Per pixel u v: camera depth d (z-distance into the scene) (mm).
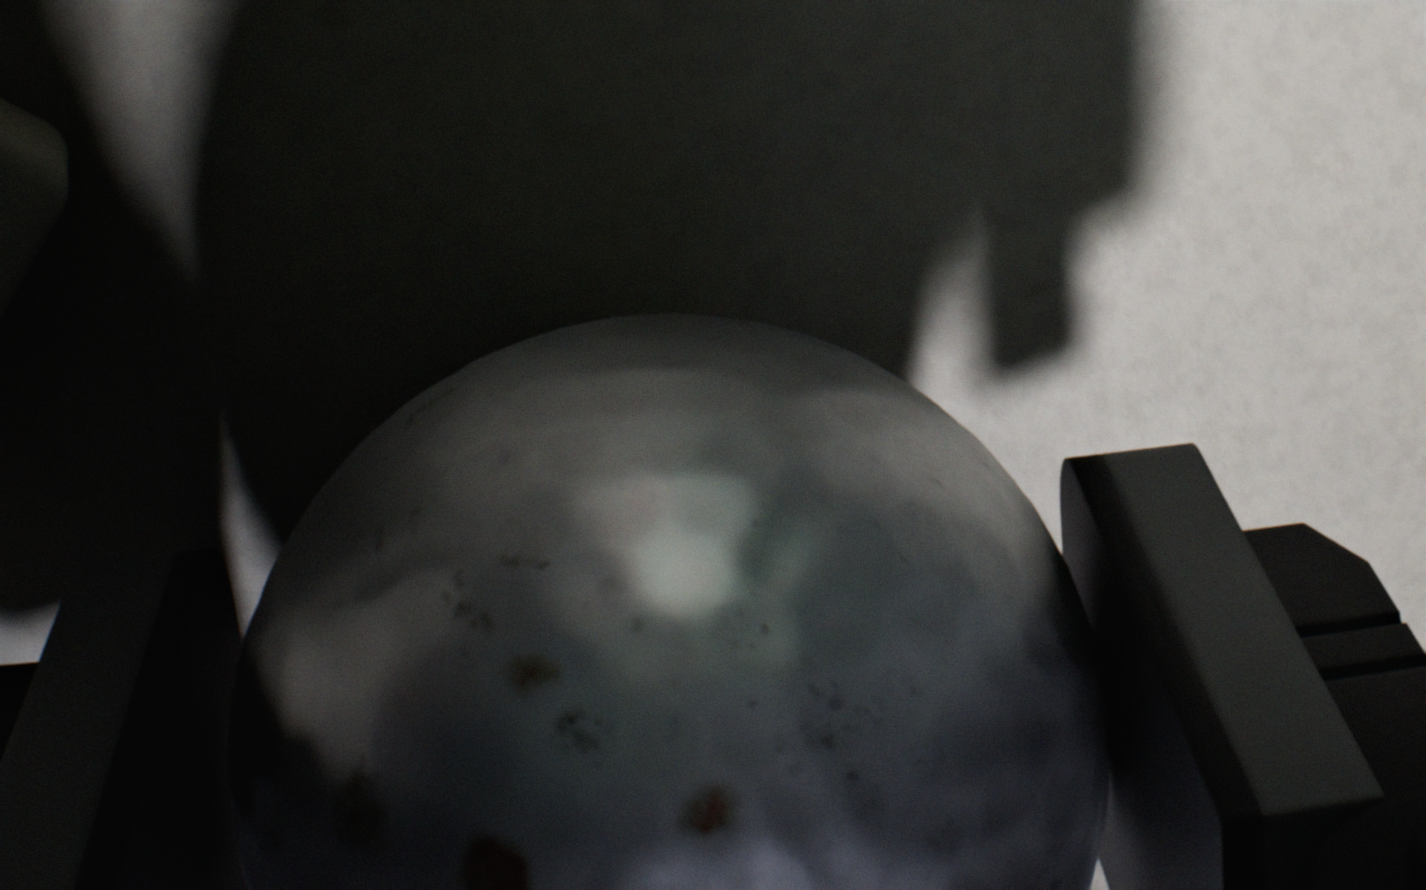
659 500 106
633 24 133
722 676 102
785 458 109
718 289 139
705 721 101
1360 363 157
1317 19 150
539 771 100
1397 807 95
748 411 111
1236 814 96
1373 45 152
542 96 132
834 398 114
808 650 103
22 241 115
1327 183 153
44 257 124
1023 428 148
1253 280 152
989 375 147
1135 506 122
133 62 123
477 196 132
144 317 126
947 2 140
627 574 103
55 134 120
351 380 132
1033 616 113
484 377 115
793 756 102
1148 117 147
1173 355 151
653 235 136
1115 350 149
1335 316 155
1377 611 119
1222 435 154
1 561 126
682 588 103
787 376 115
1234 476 155
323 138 128
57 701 106
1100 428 150
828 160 139
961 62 141
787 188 139
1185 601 113
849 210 141
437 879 100
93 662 109
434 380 133
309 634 107
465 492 107
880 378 120
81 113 123
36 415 125
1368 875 90
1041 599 114
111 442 127
